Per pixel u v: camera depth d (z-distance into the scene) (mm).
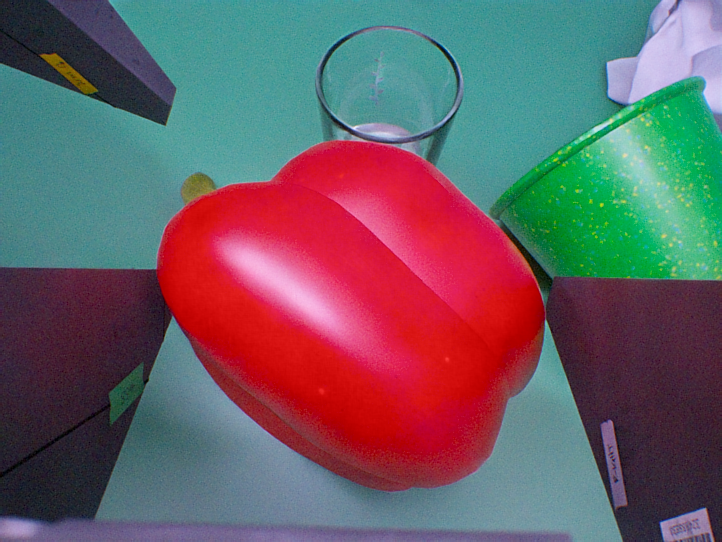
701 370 74
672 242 178
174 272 116
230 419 218
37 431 79
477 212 133
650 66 250
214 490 208
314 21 296
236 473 211
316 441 126
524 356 128
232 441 215
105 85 138
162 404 220
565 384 226
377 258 118
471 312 122
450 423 117
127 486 208
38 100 274
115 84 137
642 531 88
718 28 249
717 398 70
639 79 252
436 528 205
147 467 211
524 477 212
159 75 138
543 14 302
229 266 111
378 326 113
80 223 249
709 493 71
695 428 75
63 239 246
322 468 212
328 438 120
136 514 204
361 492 209
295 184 126
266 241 112
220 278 111
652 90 251
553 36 296
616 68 271
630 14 303
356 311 112
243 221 114
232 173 260
